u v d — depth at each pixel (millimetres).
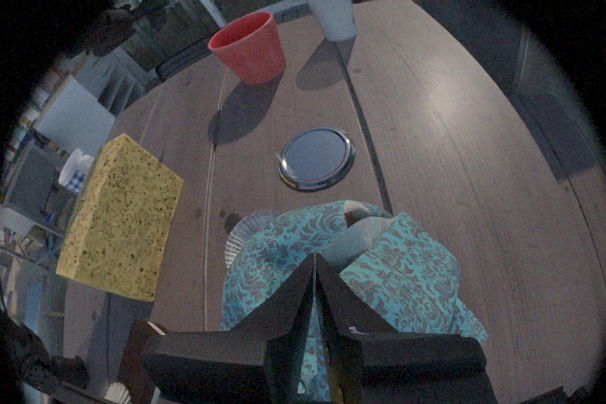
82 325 362
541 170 206
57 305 1770
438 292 169
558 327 163
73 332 369
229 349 50
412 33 326
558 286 174
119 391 223
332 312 82
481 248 212
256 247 234
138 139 469
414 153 260
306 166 291
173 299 302
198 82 461
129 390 237
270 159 318
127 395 228
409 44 318
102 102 1750
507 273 197
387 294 139
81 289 390
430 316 153
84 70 1272
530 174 210
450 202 233
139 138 468
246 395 54
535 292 182
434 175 246
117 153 248
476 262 210
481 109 249
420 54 304
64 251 230
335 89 325
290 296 90
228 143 354
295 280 101
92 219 226
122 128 533
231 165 337
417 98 281
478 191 227
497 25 485
